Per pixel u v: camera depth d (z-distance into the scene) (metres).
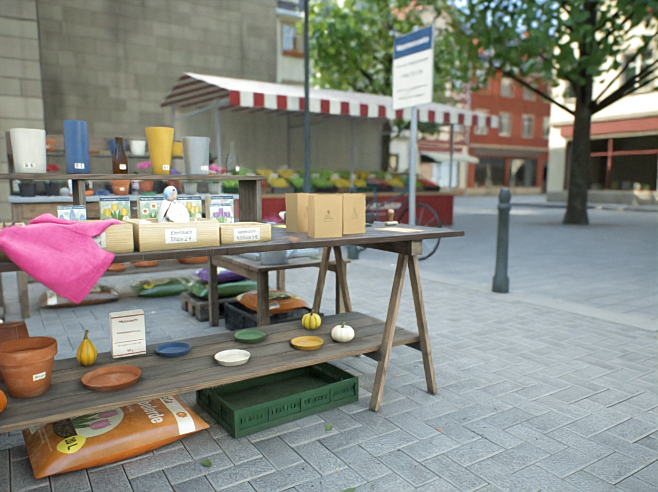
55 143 4.095
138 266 4.271
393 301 2.179
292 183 8.866
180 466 1.761
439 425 2.057
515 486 1.647
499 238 4.486
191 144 2.177
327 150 11.728
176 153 4.565
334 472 1.724
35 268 1.353
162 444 1.855
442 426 2.049
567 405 2.244
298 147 11.318
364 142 12.259
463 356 2.876
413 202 5.458
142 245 1.559
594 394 2.373
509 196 4.419
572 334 3.300
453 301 4.199
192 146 2.178
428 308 3.964
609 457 1.822
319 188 8.820
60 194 4.073
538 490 1.631
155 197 2.130
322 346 2.191
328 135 11.699
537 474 1.715
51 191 3.875
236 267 3.034
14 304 4.080
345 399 2.246
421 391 2.393
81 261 1.424
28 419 1.516
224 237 1.742
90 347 1.952
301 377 2.533
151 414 1.902
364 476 1.702
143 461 1.792
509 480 1.679
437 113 8.863
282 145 11.103
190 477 1.697
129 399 1.662
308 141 7.229
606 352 2.944
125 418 1.865
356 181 9.432
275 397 2.297
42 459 1.660
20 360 1.615
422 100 5.180
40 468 1.630
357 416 2.136
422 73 5.153
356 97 9.012
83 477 1.694
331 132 11.733
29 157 1.859
